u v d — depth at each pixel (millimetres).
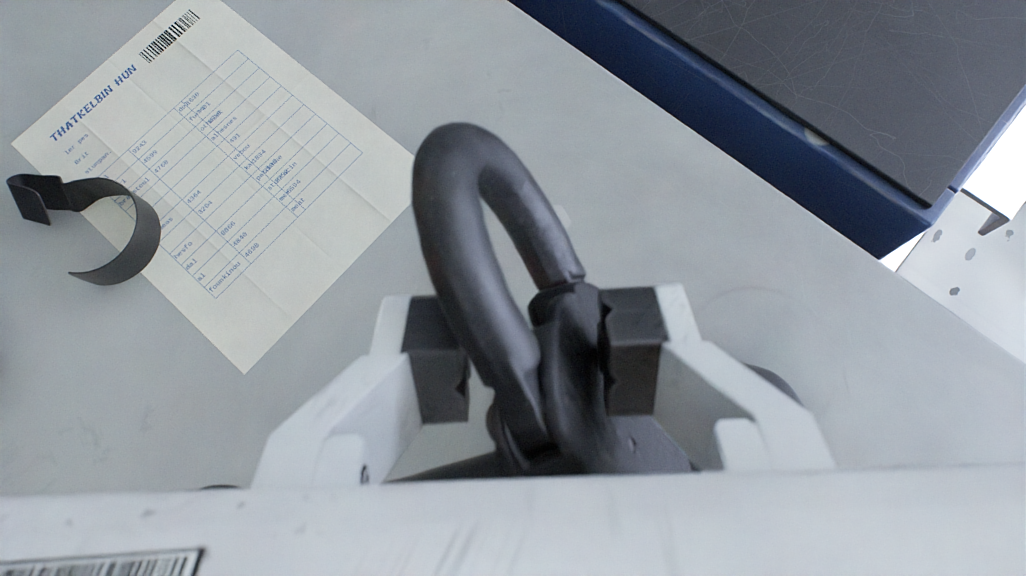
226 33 341
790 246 293
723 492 72
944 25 321
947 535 66
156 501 75
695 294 289
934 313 282
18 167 325
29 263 310
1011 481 71
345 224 307
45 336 299
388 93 326
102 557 69
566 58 327
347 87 329
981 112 307
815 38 323
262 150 321
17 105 336
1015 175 333
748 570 65
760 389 94
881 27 323
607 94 320
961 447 266
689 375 100
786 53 321
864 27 323
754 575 64
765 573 64
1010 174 333
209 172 319
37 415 289
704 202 301
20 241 314
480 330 100
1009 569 63
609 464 112
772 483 73
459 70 328
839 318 283
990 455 264
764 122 322
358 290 298
